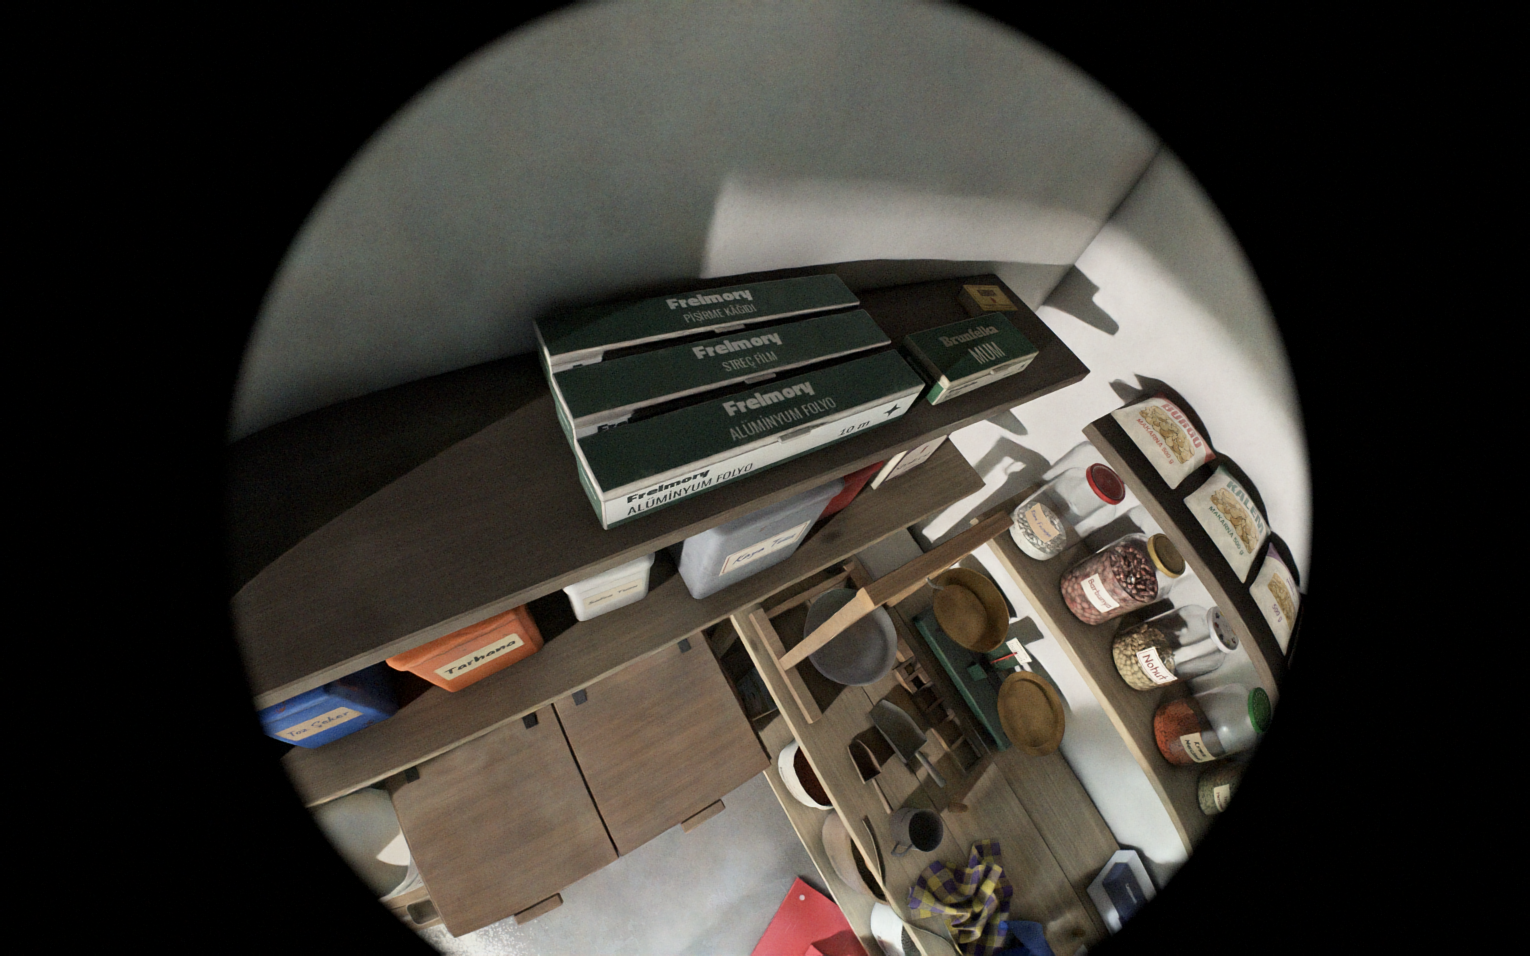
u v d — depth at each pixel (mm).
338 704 377
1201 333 688
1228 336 651
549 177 300
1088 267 809
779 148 368
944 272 647
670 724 1140
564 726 1079
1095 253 788
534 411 384
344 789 423
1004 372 551
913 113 394
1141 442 660
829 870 1591
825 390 405
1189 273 668
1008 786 1156
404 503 320
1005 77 394
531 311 382
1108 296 799
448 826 914
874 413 435
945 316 606
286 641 255
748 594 651
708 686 1206
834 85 339
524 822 960
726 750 1141
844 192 442
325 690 344
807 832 1641
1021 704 1153
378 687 443
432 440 349
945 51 346
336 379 329
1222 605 602
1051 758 1221
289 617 262
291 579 273
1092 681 838
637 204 351
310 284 261
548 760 1035
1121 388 839
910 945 1352
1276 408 616
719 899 1563
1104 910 1013
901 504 796
